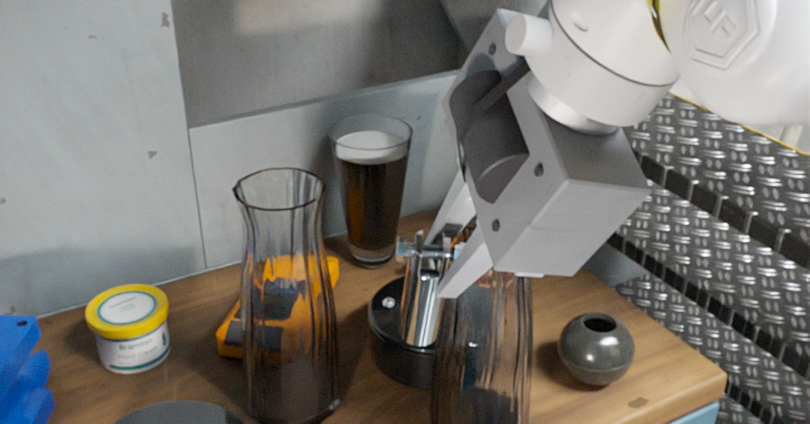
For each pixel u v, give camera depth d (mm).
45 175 771
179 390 740
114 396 733
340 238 957
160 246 861
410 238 958
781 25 294
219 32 1075
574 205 426
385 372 752
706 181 970
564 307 847
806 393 1327
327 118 891
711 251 1261
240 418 711
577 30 398
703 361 777
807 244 856
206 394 735
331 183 931
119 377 754
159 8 755
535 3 1198
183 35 1054
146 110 790
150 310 754
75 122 763
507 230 452
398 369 738
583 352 716
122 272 853
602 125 434
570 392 740
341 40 1166
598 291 871
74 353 782
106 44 746
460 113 471
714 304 1161
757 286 1184
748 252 1259
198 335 805
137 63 767
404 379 739
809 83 297
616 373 719
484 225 474
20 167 756
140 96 782
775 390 1332
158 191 833
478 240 507
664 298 1542
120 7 738
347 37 1168
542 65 418
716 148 1045
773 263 1234
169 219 852
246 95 1132
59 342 795
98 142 781
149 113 793
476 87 468
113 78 762
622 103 412
